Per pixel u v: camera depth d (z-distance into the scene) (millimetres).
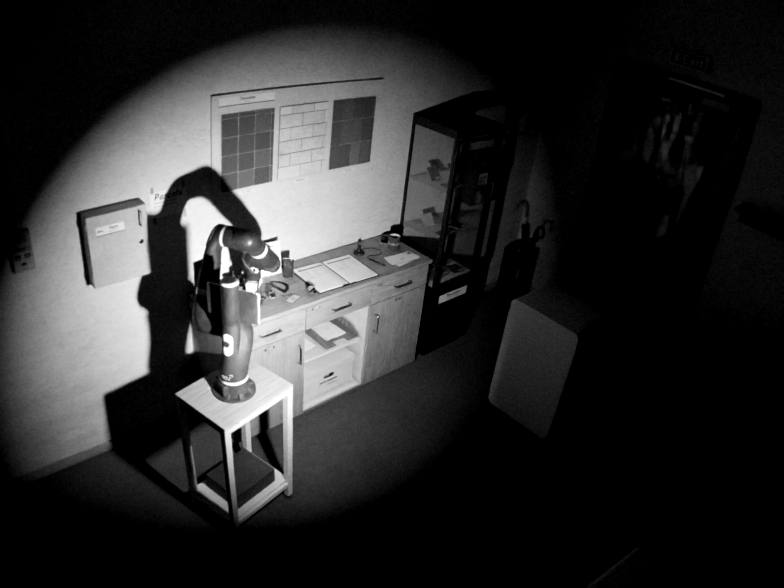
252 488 3161
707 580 3130
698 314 4627
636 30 4311
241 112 3162
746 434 4300
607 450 4045
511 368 4107
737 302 4358
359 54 3548
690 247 4525
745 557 2782
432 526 3363
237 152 3256
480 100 4499
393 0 3524
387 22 3575
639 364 4970
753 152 3960
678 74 4175
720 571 3187
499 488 3666
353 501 3458
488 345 4987
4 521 1535
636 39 4336
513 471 3803
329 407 4136
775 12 3533
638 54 4365
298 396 3830
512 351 4059
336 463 3702
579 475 3819
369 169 4017
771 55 3654
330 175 3808
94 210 2817
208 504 3129
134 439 3614
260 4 2955
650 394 4636
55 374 3048
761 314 4238
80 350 3106
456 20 3955
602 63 4605
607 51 4540
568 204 5236
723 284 4407
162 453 3561
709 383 4383
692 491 3754
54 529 2935
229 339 2725
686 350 4785
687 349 4776
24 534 1622
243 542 3104
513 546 3289
